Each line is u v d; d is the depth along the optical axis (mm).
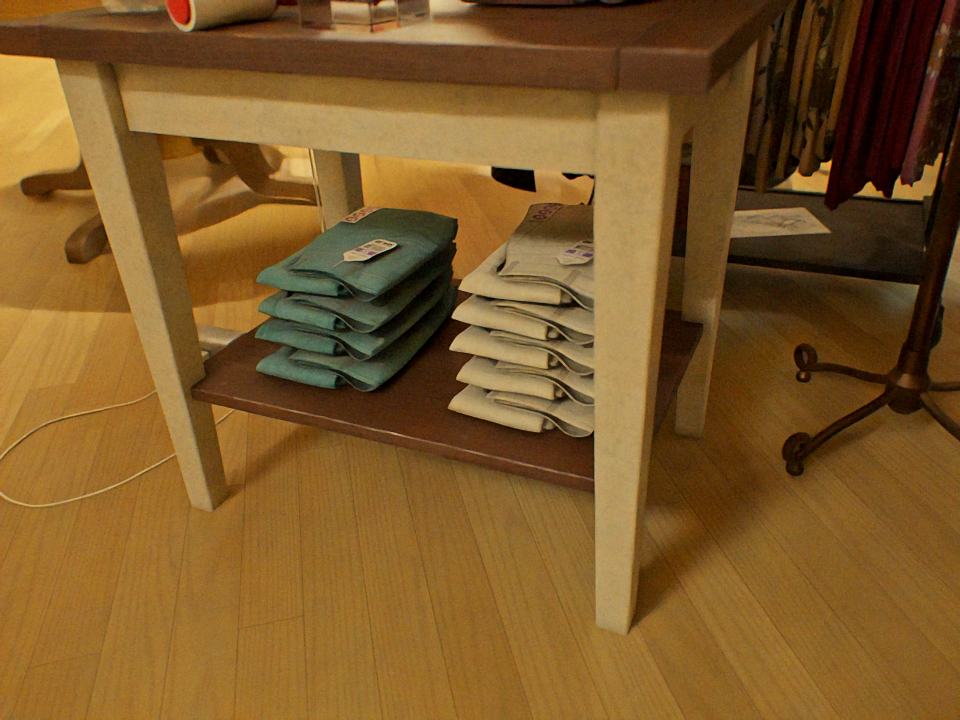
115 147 1010
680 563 1158
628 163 757
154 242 1087
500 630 1066
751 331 1745
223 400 1181
